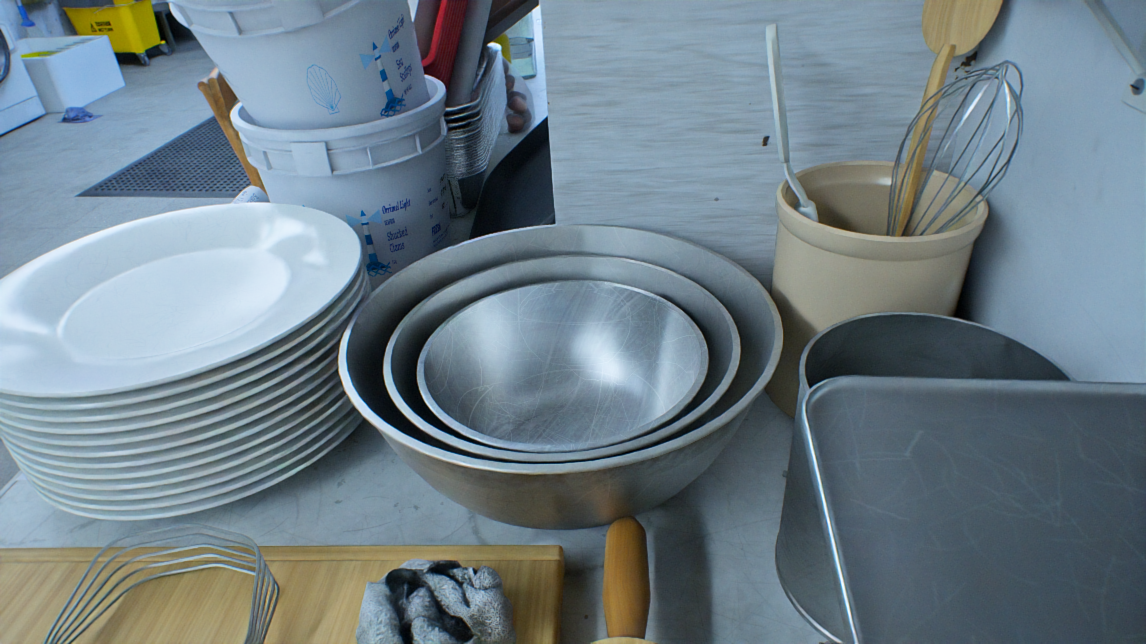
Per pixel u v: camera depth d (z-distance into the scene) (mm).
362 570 447
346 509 519
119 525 519
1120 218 379
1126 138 374
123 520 523
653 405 559
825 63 539
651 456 381
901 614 179
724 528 485
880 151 572
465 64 928
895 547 195
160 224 630
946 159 572
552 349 604
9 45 4007
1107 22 343
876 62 536
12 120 4017
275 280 566
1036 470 215
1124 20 375
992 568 188
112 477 468
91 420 442
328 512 517
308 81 595
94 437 456
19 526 524
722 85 552
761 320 503
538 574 437
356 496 528
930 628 175
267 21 548
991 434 228
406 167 675
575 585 455
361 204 671
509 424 569
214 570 453
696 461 423
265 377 483
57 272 569
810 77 545
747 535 480
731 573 456
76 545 506
